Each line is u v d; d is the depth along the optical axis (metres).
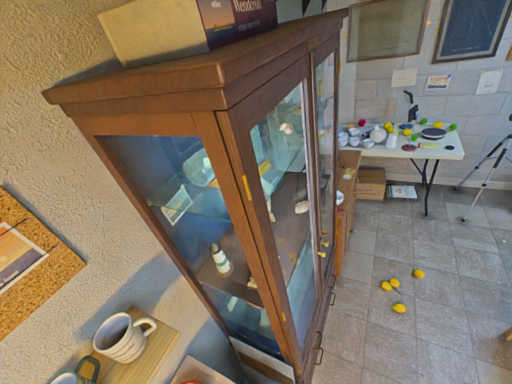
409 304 1.711
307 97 0.592
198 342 0.998
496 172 2.332
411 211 2.403
